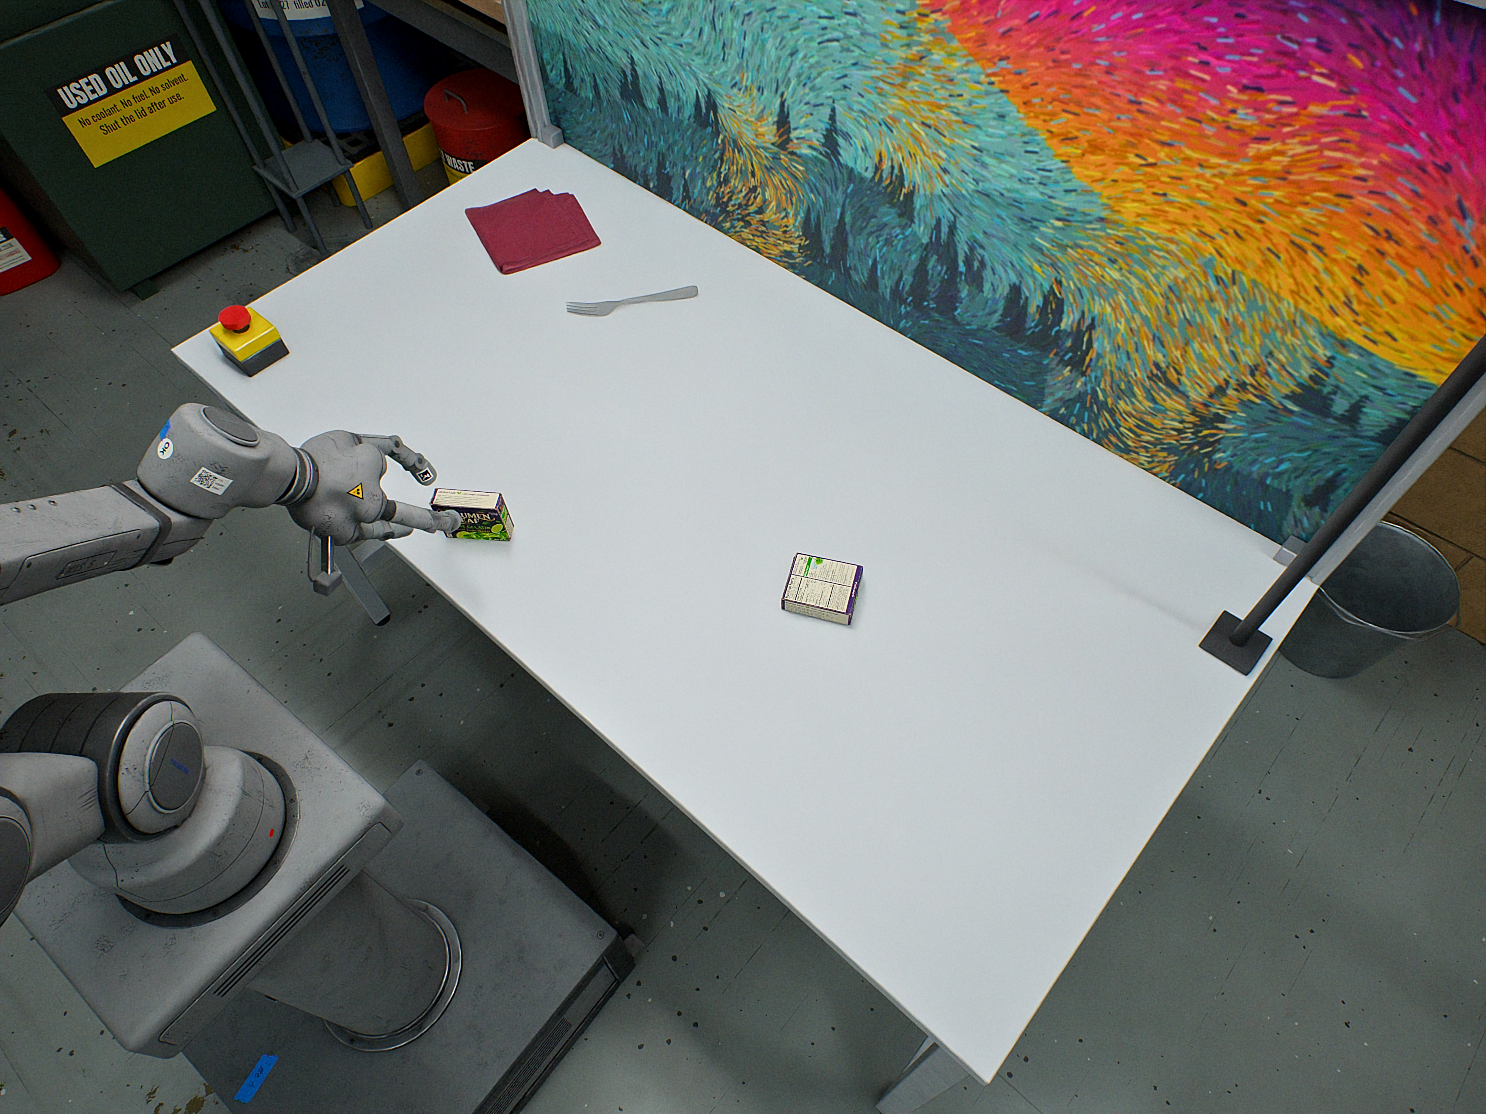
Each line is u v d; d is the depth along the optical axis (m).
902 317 1.421
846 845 1.015
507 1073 1.373
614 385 1.398
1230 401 1.132
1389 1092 1.593
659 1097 1.604
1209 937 1.727
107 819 0.745
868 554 1.222
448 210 1.634
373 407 1.383
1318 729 1.943
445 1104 1.343
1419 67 0.809
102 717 0.760
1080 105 1.025
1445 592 1.855
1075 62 1.000
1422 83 0.815
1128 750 1.068
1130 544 1.222
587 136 1.676
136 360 2.604
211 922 0.900
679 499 1.279
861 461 1.308
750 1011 1.673
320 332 1.473
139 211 2.581
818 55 1.220
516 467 1.315
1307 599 1.172
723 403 1.374
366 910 1.144
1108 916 1.749
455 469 1.316
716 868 1.811
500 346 1.448
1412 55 0.807
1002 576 1.199
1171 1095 1.593
